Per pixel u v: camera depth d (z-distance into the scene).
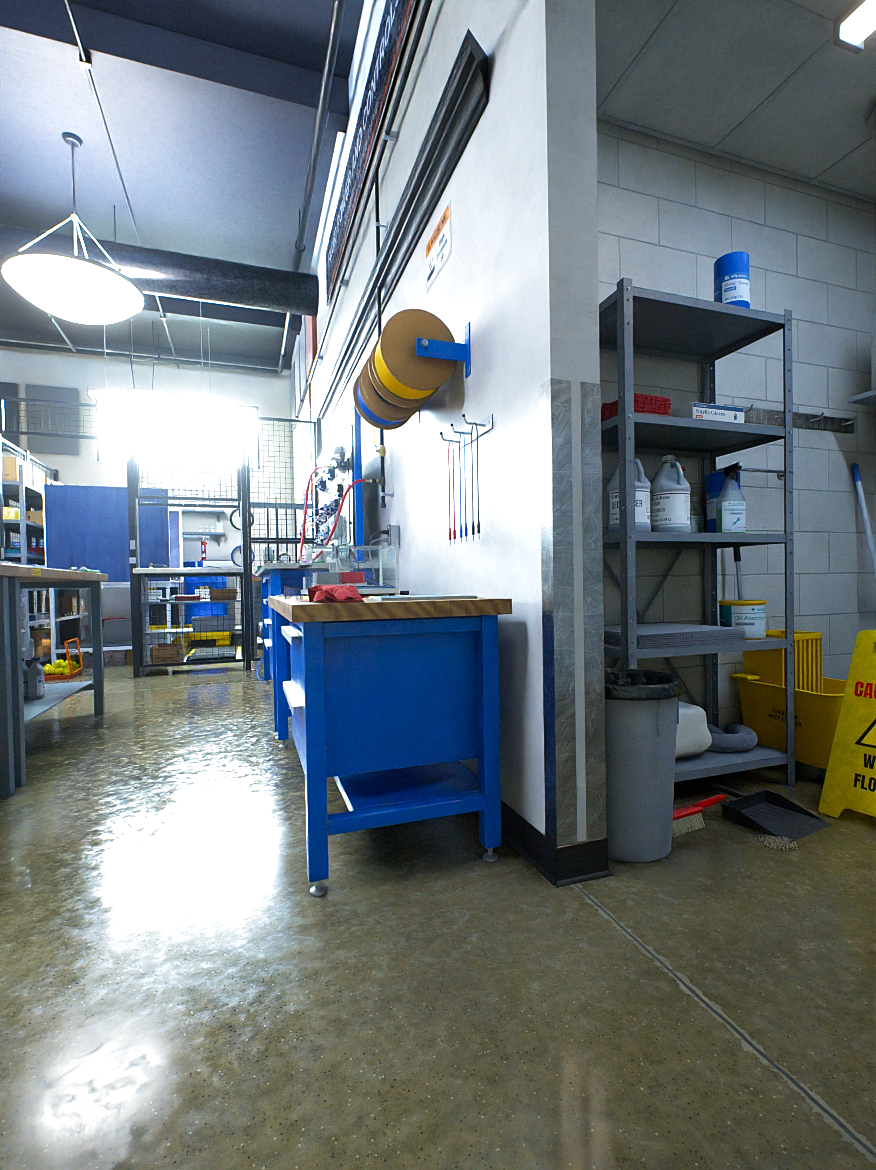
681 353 2.422
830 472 2.758
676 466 2.046
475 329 1.890
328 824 1.440
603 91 2.168
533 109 1.490
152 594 7.546
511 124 1.611
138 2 3.332
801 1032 0.974
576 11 1.454
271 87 3.705
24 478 5.301
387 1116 0.834
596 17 1.883
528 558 1.575
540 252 1.474
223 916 1.350
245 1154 0.782
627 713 1.547
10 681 2.193
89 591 6.945
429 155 2.075
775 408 2.633
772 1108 0.835
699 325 2.158
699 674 2.501
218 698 4.032
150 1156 0.781
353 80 3.703
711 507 2.266
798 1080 0.881
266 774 2.371
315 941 1.248
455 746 1.606
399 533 2.876
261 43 3.597
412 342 1.928
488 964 1.162
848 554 2.807
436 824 1.846
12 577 2.260
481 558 1.888
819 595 2.743
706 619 2.489
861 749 1.820
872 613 2.870
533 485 1.538
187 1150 0.789
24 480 5.299
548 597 1.473
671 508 2.038
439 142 2.009
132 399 5.809
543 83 1.439
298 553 8.284
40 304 4.269
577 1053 0.939
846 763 1.846
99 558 5.650
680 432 2.129
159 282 5.106
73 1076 0.912
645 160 2.373
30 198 4.975
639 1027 0.991
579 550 1.476
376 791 1.625
